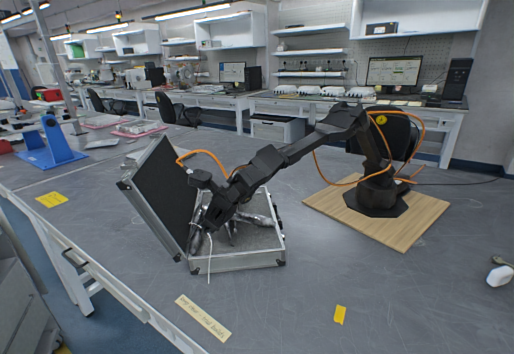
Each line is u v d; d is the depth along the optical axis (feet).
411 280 2.038
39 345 4.124
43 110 10.543
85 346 4.459
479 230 2.541
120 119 7.773
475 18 8.333
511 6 7.891
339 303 1.884
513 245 2.333
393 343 1.612
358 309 1.833
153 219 1.922
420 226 2.594
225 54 14.399
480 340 1.603
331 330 1.705
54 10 22.766
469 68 7.773
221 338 1.690
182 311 1.886
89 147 5.478
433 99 8.192
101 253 2.499
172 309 1.904
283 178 3.797
